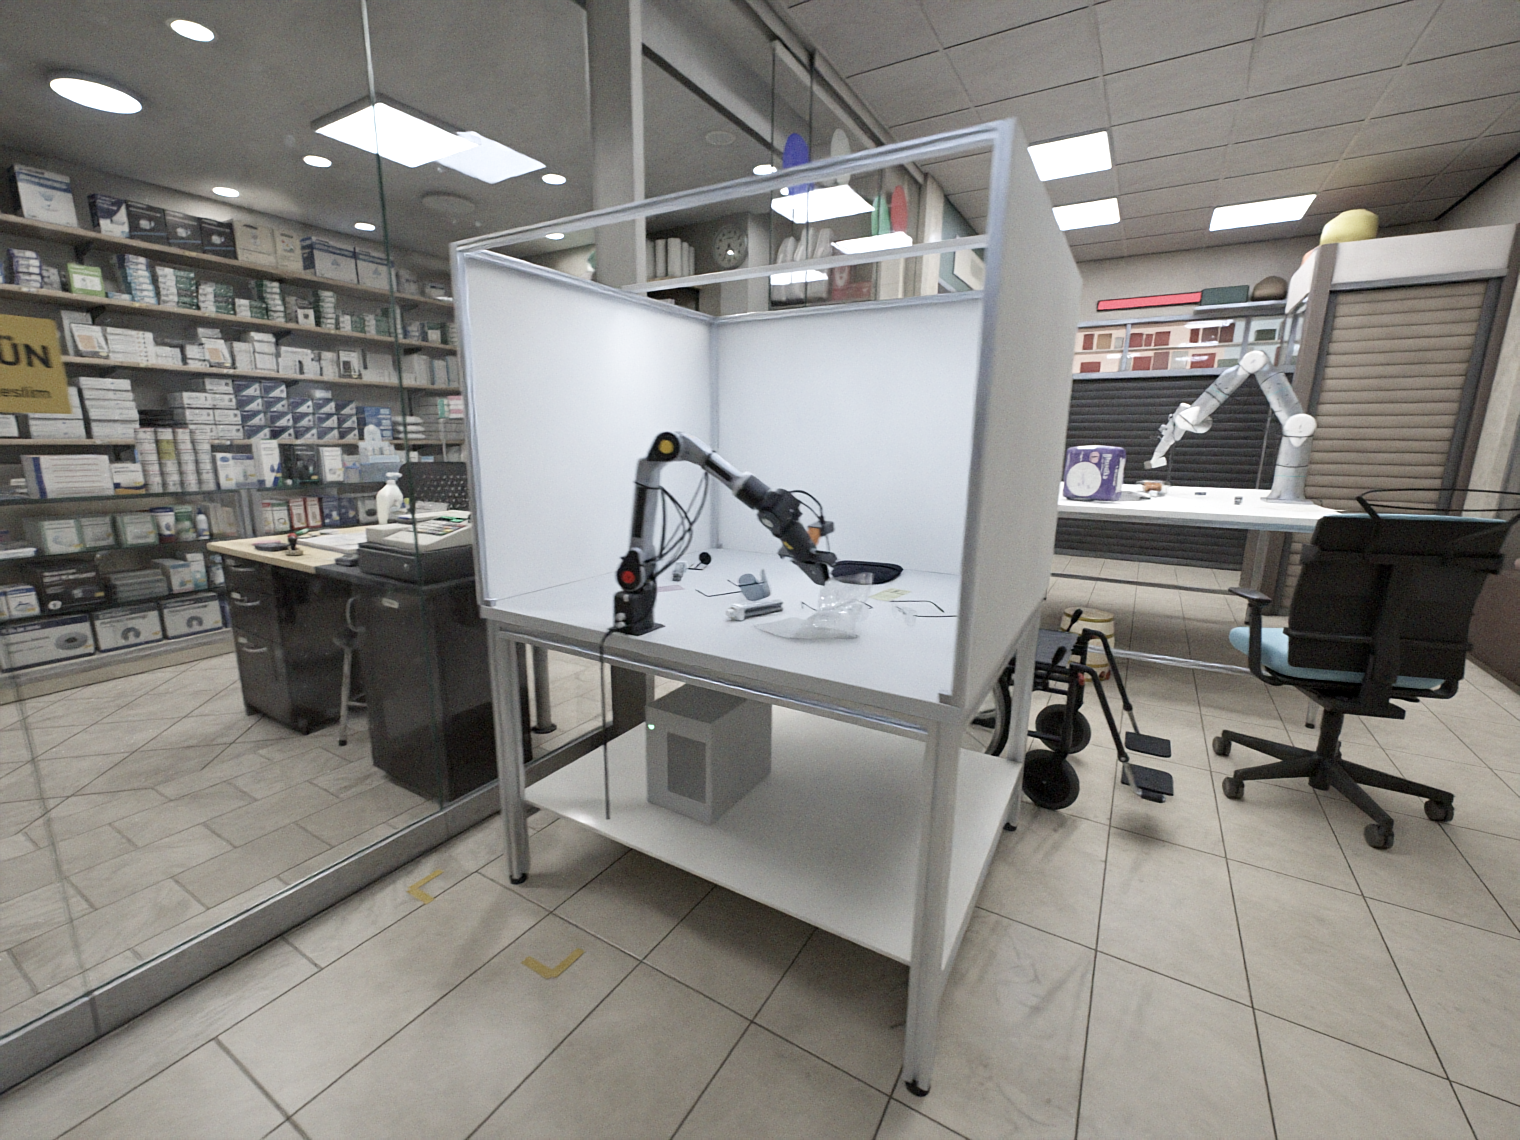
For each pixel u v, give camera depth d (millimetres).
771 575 1989
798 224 4650
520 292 1608
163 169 3644
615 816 1666
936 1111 1179
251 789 2213
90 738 2568
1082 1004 1406
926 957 1156
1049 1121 1164
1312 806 2182
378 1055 1274
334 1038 1309
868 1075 1244
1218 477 6121
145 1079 1224
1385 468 4171
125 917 1628
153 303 3666
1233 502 3311
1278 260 5616
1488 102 3339
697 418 2298
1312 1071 1264
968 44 2870
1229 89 3230
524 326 1630
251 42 2444
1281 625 4335
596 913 1656
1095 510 3030
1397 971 1507
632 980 1453
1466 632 1953
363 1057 1269
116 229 3510
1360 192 4541
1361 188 4470
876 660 1238
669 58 2608
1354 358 4158
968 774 1894
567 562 1845
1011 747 1974
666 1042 1306
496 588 1647
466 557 2040
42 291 3296
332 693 2678
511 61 2543
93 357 3494
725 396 2342
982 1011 1385
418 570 1925
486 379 1554
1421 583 1948
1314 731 2749
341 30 2363
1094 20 2699
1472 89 3217
